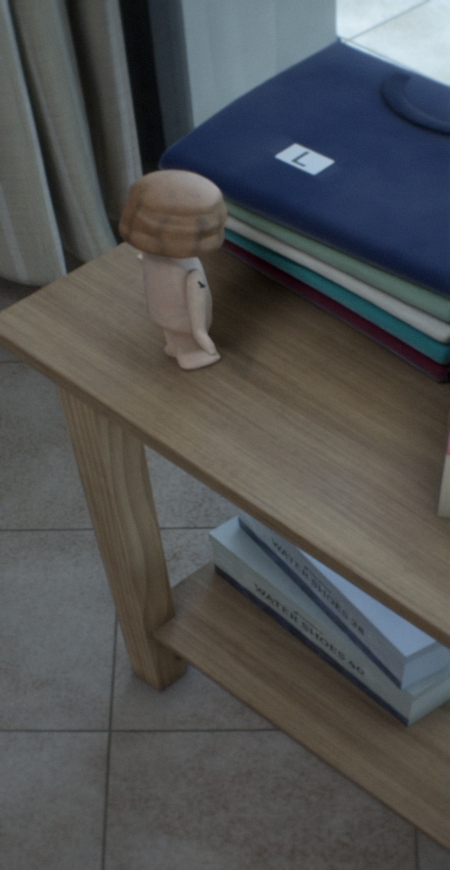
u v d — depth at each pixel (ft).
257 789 5.647
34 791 5.674
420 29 8.699
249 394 3.768
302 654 5.389
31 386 6.996
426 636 4.709
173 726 5.837
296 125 3.769
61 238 6.674
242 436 3.683
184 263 3.469
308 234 3.583
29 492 6.601
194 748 5.771
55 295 4.018
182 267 3.466
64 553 6.386
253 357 3.847
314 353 3.847
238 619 5.495
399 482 3.574
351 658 5.131
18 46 5.533
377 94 3.852
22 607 6.219
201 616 5.510
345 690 5.287
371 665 5.011
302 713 5.235
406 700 5.000
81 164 6.053
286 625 5.420
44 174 5.971
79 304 3.993
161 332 3.915
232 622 5.488
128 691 5.945
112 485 4.529
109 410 3.771
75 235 6.493
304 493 3.565
